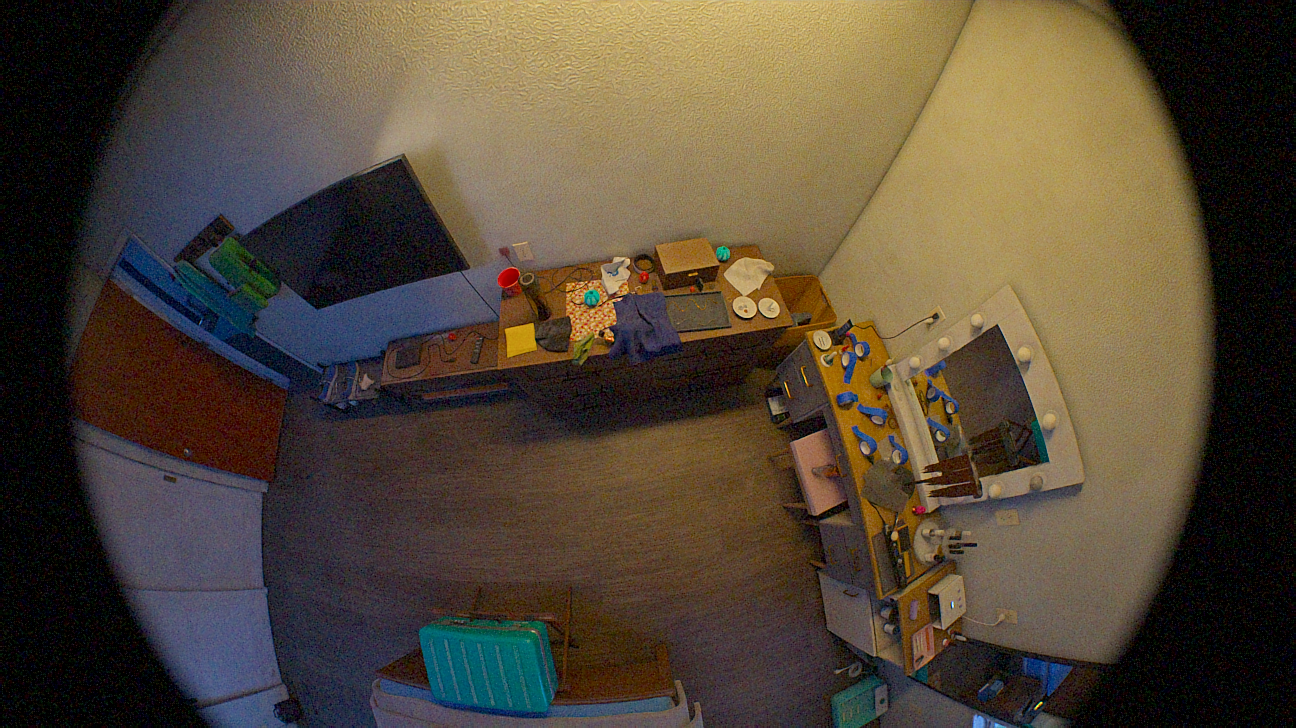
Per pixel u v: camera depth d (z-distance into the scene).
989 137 0.564
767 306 1.349
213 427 1.042
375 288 1.119
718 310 1.335
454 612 1.017
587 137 0.903
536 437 1.918
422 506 1.662
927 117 0.793
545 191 1.063
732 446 1.897
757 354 1.601
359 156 0.705
